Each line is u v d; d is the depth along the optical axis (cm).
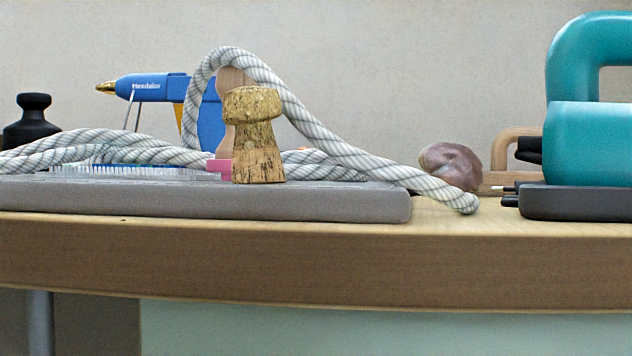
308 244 25.4
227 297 25.8
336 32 91.4
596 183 30.3
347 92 91.1
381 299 25.1
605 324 27.2
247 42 92.8
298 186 28.1
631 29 31.9
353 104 91.0
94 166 43.7
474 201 34.1
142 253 26.2
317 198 27.4
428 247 24.9
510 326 27.7
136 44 94.6
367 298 25.2
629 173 30.0
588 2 87.5
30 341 29.4
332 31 91.4
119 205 28.1
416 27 90.1
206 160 37.6
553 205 29.6
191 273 26.0
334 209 27.3
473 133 89.2
